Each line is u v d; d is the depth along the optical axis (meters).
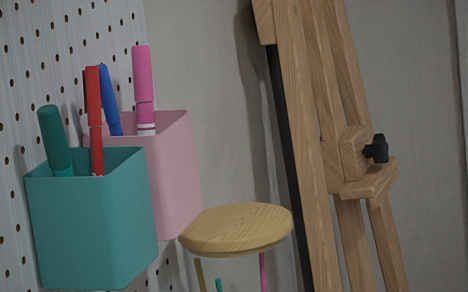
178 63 1.374
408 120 1.933
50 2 1.072
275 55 1.601
